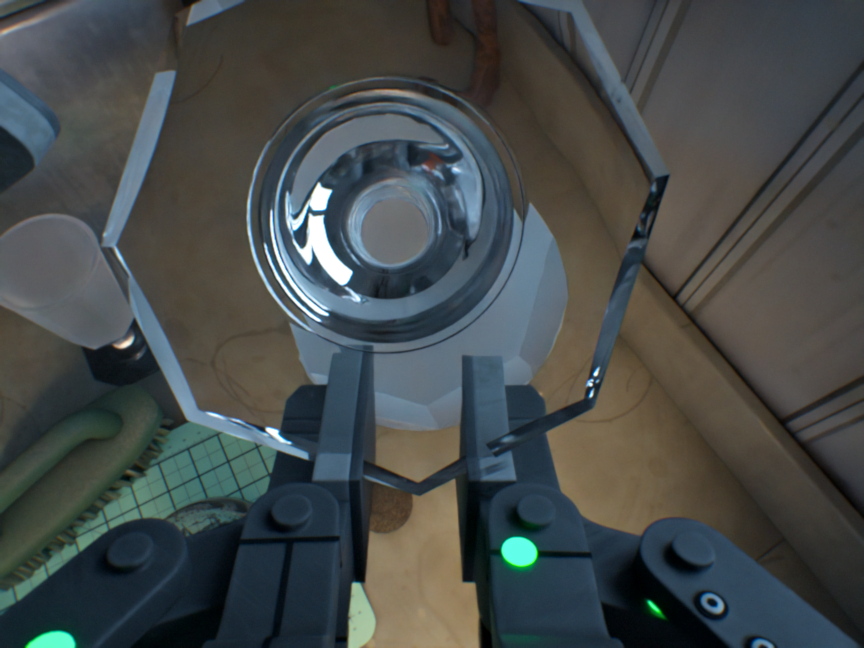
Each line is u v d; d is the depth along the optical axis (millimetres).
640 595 80
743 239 422
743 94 372
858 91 308
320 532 82
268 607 73
